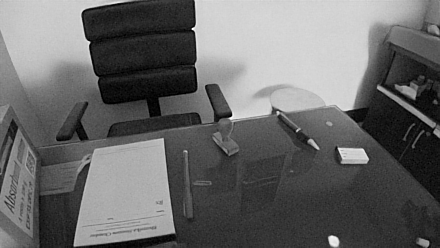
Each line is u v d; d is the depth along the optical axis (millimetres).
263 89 1305
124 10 753
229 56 1128
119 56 847
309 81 1361
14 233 178
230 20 1017
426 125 970
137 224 263
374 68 1455
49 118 1027
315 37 1184
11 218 185
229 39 1073
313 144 397
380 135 1335
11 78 791
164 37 854
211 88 849
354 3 1106
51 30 795
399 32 1035
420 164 1021
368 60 1393
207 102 1256
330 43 1233
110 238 241
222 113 704
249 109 1364
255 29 1075
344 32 1210
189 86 986
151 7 767
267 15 1045
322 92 1447
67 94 990
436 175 912
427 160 972
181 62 932
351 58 1342
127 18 777
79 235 238
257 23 1058
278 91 1181
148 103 1067
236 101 1304
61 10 764
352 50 1305
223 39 1066
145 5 761
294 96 1139
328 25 1157
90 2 790
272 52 1176
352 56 1334
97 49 807
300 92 1179
